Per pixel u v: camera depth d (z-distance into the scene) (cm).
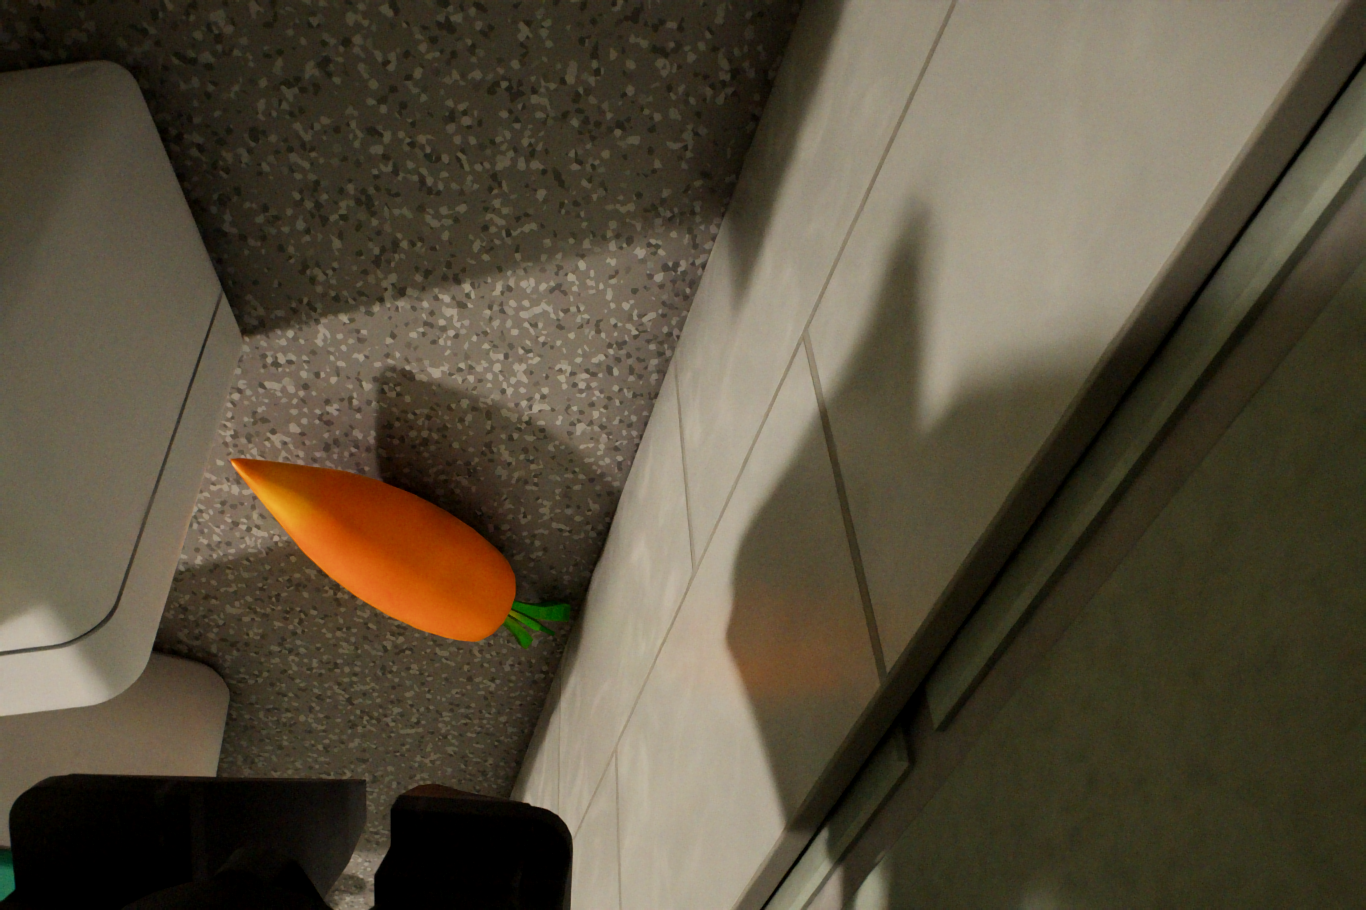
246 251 35.1
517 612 44.3
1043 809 15.7
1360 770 11.0
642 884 31.1
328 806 23.6
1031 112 17.8
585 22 30.9
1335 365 12.1
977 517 17.3
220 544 43.5
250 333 37.1
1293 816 11.7
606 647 40.5
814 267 26.2
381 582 39.4
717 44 31.5
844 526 22.0
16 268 24.1
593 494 42.6
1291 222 13.1
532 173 33.8
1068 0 17.3
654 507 37.1
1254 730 12.3
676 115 32.8
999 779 16.8
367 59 31.3
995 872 16.5
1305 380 12.5
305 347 37.6
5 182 26.2
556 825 18.3
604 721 38.8
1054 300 16.2
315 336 37.3
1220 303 14.0
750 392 29.3
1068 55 17.0
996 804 16.8
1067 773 15.3
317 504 37.7
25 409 23.6
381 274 35.9
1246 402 13.7
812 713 22.0
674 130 33.1
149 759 43.5
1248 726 12.4
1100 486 15.7
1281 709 12.0
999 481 16.8
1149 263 14.3
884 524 20.3
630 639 37.2
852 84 25.9
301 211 34.3
